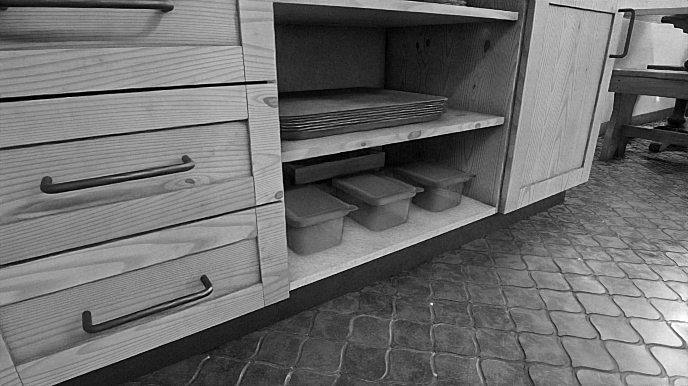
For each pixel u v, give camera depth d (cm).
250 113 55.0
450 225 94.4
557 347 70.6
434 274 94.5
